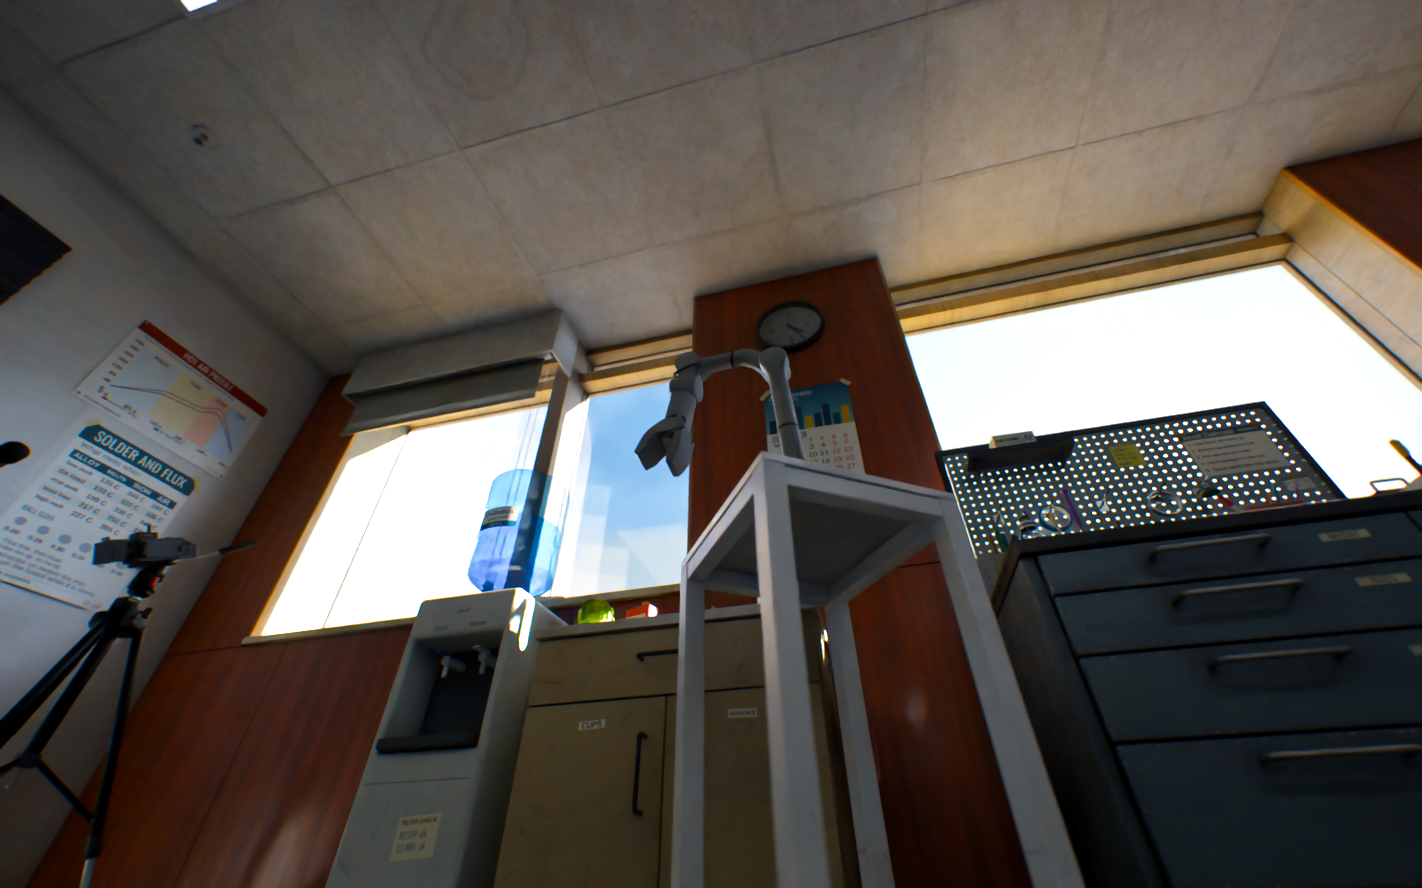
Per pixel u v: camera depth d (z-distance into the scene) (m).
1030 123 2.140
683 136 2.154
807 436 2.046
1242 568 0.984
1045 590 1.060
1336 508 1.004
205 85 1.987
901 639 1.541
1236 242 2.365
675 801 0.872
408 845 1.147
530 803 1.112
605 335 2.929
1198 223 2.485
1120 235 2.525
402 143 2.155
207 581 2.362
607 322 2.861
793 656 0.661
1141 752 0.864
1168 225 2.490
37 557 1.873
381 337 2.911
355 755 1.724
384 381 2.783
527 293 2.712
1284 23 1.899
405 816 1.184
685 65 1.966
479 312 2.796
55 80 1.967
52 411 1.974
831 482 0.861
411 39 1.891
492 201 2.344
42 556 1.885
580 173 2.259
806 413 2.112
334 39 1.887
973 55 1.959
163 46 1.894
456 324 2.853
